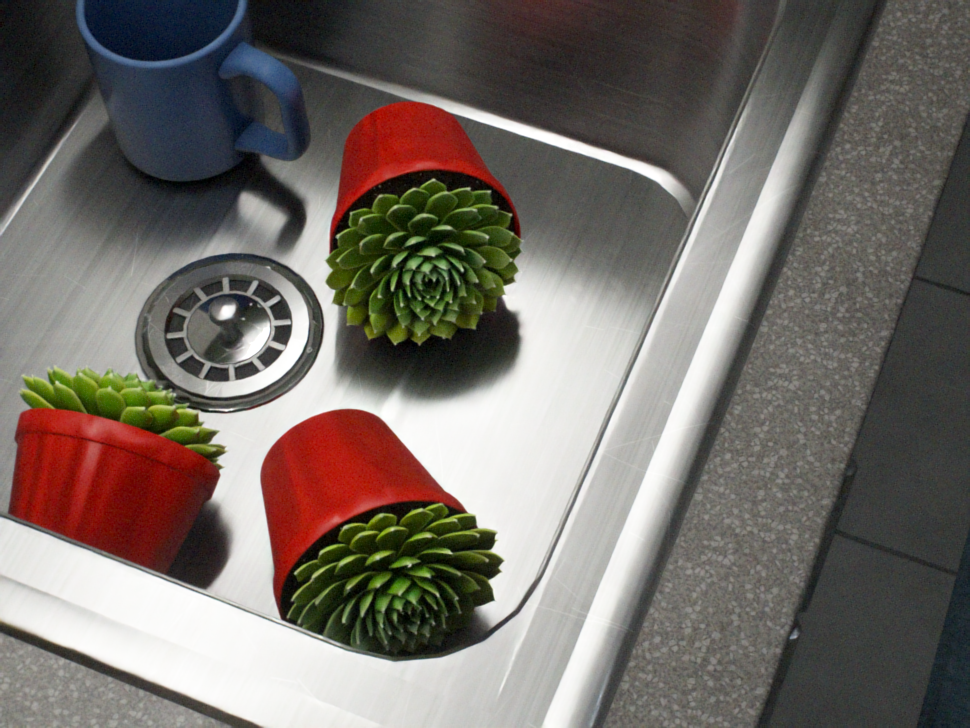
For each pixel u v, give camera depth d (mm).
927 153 697
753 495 618
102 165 906
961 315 1740
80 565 604
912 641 1561
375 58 923
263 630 591
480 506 802
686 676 584
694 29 819
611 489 618
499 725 573
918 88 714
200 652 587
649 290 863
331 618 715
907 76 718
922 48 725
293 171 903
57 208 892
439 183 788
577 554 605
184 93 836
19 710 580
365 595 712
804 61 719
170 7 894
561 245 877
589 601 595
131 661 584
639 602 594
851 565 1600
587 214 887
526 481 808
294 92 833
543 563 606
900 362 1712
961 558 1602
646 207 889
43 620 592
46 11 877
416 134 818
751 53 792
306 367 839
